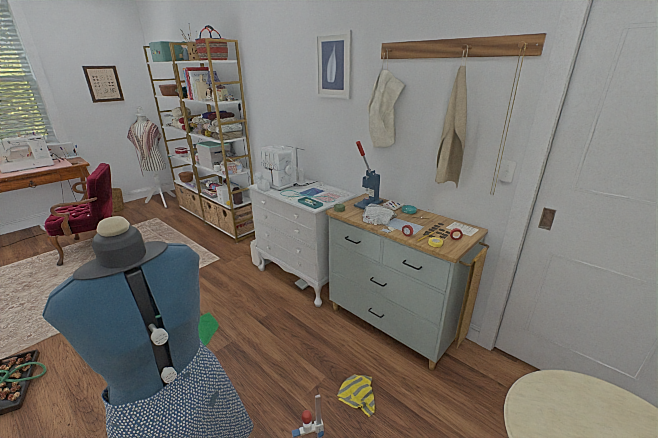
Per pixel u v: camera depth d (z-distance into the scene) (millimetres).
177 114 3601
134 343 784
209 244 3509
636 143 1399
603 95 1420
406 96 2021
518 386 1357
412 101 2004
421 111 1985
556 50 1448
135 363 817
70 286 733
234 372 2043
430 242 1743
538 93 1558
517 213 1778
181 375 945
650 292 1529
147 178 4766
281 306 2595
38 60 3579
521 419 1232
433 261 1744
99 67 3973
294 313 2520
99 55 3961
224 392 1120
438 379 1981
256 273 3010
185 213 4255
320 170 2764
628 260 1547
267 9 2587
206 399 1024
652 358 1607
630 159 1429
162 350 900
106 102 4147
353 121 2361
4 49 3419
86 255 3323
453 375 2005
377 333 2324
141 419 892
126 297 773
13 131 3635
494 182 1827
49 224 3014
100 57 3974
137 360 815
